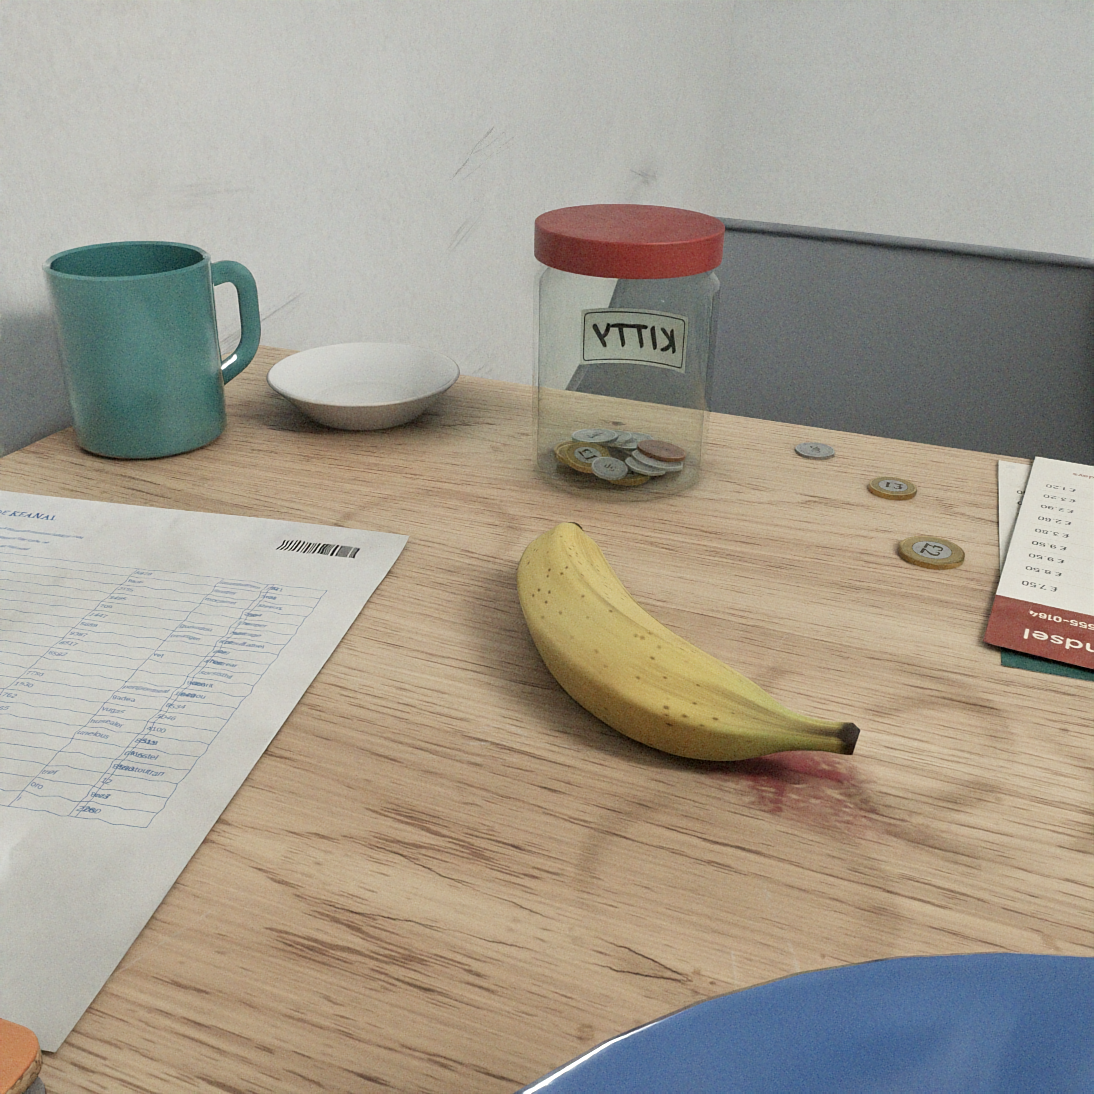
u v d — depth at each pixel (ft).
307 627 1.488
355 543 1.695
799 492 1.901
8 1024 0.870
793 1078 0.618
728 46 6.473
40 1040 0.921
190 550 1.672
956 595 1.601
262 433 2.094
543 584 1.388
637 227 1.752
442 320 3.762
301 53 2.792
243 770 1.227
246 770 1.228
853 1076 0.626
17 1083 0.831
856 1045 0.625
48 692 1.350
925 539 1.735
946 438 2.795
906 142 6.380
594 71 4.624
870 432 2.882
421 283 3.580
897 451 2.066
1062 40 5.912
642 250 1.663
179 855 1.111
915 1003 0.629
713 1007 0.600
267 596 1.557
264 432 2.099
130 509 1.775
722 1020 0.601
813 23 6.308
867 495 1.894
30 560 1.637
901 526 1.793
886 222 6.591
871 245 2.776
